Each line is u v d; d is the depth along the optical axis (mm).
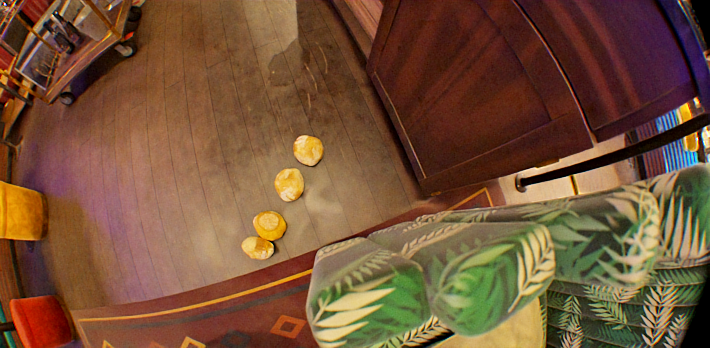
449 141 526
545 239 165
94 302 618
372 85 935
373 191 842
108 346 563
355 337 198
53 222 665
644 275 52
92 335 554
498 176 388
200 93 884
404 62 583
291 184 764
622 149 350
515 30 238
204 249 755
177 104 868
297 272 761
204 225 774
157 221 758
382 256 301
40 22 473
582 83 169
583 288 271
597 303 226
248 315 710
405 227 492
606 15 96
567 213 158
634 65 85
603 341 170
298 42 962
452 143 517
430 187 689
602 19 104
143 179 788
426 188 717
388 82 722
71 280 614
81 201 726
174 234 755
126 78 883
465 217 369
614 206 100
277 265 761
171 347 636
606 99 140
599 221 112
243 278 741
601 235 106
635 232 70
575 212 148
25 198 479
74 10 704
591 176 945
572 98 192
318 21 996
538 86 241
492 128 373
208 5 1002
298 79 920
